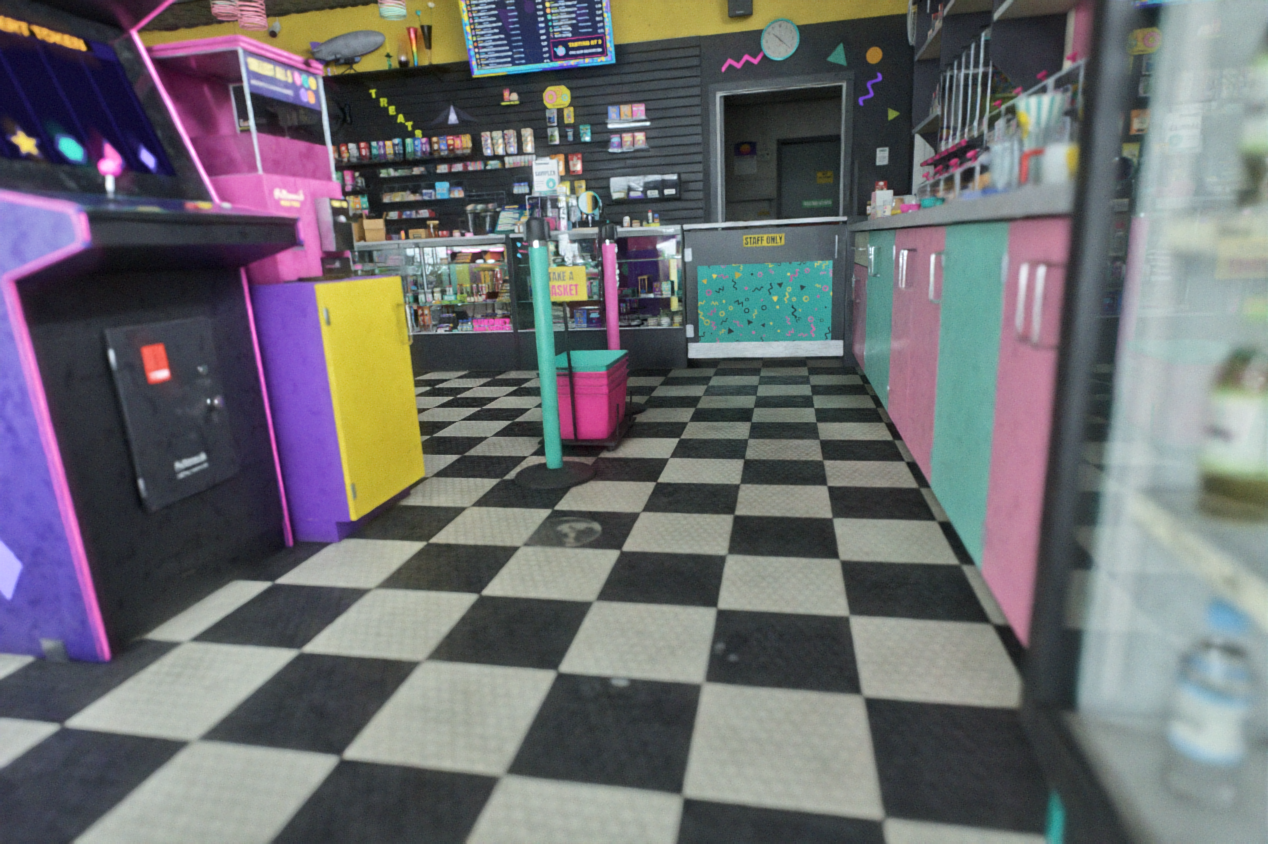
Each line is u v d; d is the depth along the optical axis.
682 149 6.179
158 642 1.657
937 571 1.817
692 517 2.252
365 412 2.202
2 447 1.479
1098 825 0.697
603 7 5.653
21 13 1.575
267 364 2.080
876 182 5.952
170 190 1.798
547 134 6.378
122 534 1.621
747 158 9.767
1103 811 0.701
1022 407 1.306
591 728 1.288
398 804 1.132
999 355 1.448
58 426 1.476
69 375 1.499
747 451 2.925
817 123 9.483
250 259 1.907
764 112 9.562
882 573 1.820
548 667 1.483
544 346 2.572
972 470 1.650
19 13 1.570
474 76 6.083
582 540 2.117
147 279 1.681
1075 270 0.760
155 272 1.699
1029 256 1.273
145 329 1.657
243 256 1.846
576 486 2.598
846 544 2.001
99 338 1.564
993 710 1.284
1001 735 1.220
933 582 1.761
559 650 1.543
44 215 1.316
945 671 1.404
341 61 6.423
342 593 1.855
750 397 3.920
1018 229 1.334
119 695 1.458
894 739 1.223
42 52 1.590
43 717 1.398
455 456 3.058
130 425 1.620
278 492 2.120
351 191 6.888
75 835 1.101
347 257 2.341
